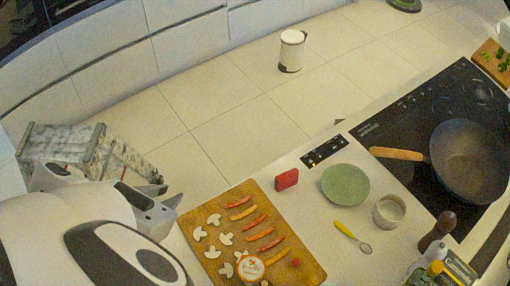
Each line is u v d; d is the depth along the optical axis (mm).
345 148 1152
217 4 2498
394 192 1047
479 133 1090
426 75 1367
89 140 1418
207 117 2502
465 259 891
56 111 2255
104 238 221
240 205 1014
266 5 2765
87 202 280
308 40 3015
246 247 937
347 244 954
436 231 828
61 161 1357
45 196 241
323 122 2450
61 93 2196
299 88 2654
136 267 212
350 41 3007
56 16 1821
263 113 2511
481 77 1366
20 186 2174
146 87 2699
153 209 411
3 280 169
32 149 1401
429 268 643
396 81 2695
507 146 1130
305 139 2365
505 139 1151
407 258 916
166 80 2751
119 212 310
